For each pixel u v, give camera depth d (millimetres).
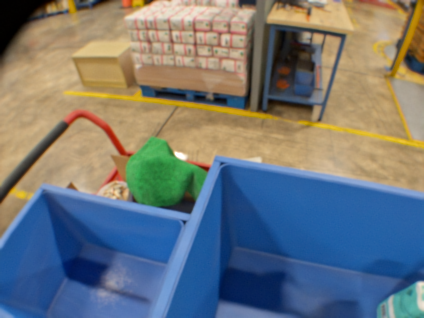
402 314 464
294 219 543
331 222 524
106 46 2722
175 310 329
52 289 567
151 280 619
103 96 2726
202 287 444
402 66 3519
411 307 439
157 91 2676
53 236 561
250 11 2129
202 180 659
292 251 637
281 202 513
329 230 544
